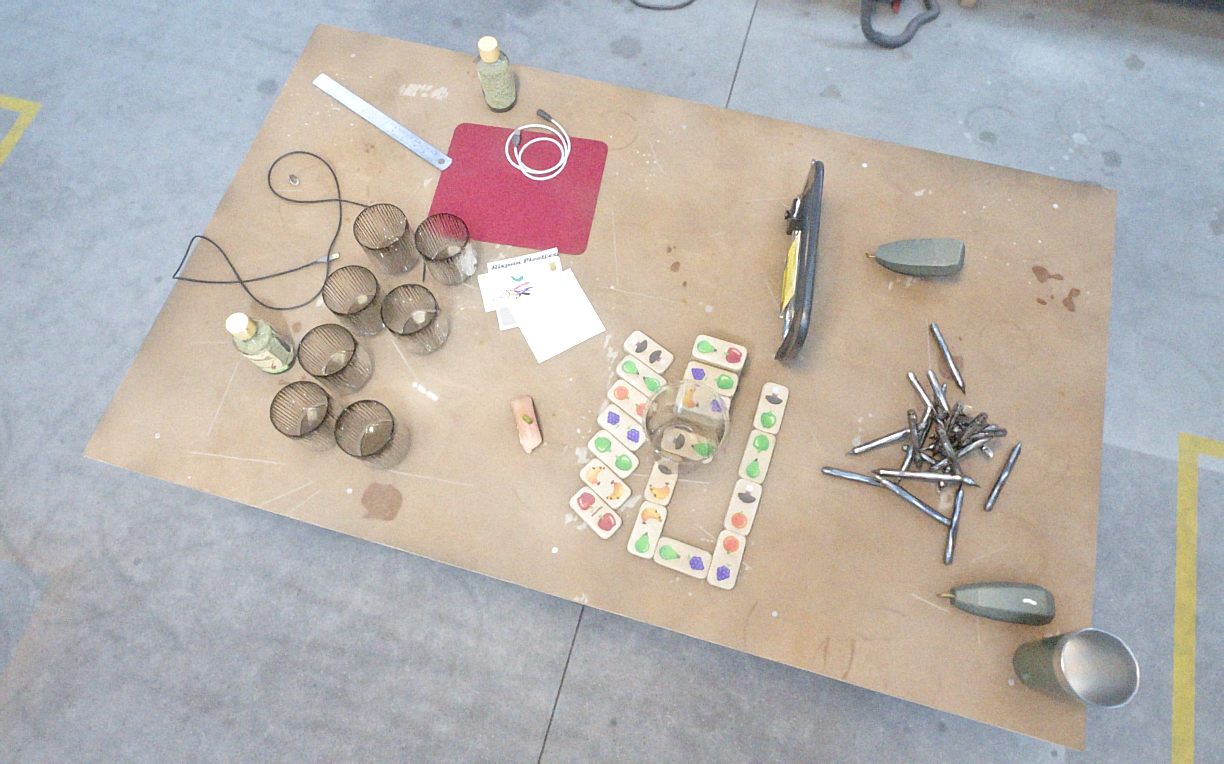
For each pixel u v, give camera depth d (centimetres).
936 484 110.3
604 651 178.3
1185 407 195.9
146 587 186.4
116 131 236.6
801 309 101.3
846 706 172.8
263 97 240.0
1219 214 216.1
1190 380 198.5
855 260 123.9
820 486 110.7
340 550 188.4
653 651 178.1
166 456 114.9
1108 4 244.8
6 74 246.0
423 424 115.7
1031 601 99.6
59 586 187.0
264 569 187.2
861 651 102.5
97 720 175.9
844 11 246.6
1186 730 169.2
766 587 105.8
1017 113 230.4
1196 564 181.9
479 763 170.6
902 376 116.4
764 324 120.2
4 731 175.5
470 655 178.8
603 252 125.6
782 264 123.9
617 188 130.0
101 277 218.1
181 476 113.7
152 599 185.3
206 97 240.6
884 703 172.8
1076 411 113.7
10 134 237.3
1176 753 167.6
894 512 109.1
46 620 184.2
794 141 132.6
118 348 209.8
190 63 245.7
